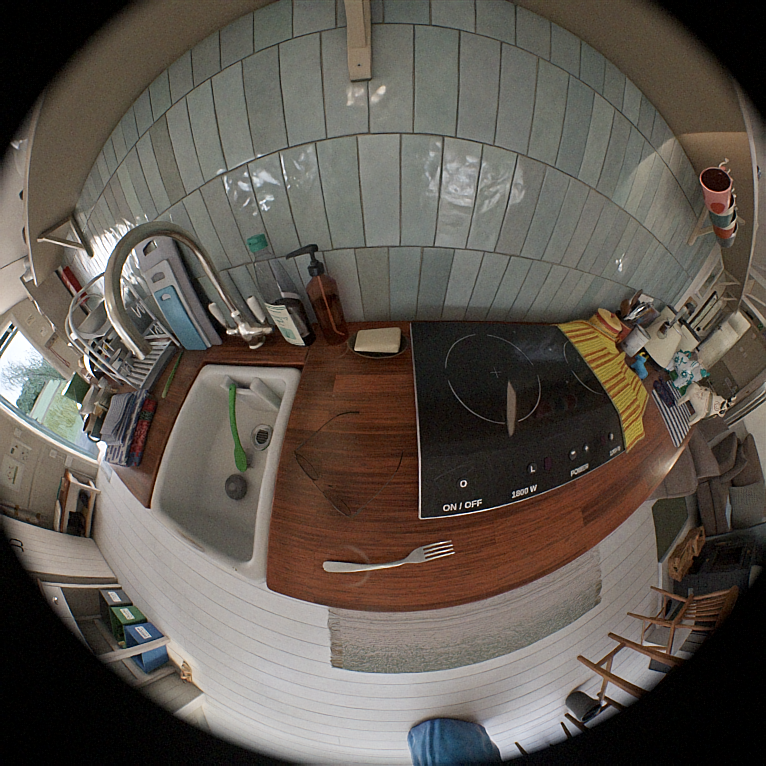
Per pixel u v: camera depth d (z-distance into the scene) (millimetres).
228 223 249
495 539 163
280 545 154
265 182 209
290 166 198
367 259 347
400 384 357
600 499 153
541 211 246
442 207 268
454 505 182
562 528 145
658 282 276
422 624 290
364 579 134
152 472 157
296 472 240
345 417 311
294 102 116
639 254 238
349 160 205
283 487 220
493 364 308
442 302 433
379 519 200
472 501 182
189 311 336
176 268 263
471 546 162
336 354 409
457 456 210
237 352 411
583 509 154
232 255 303
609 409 217
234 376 379
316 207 261
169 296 298
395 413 317
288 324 355
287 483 226
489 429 231
